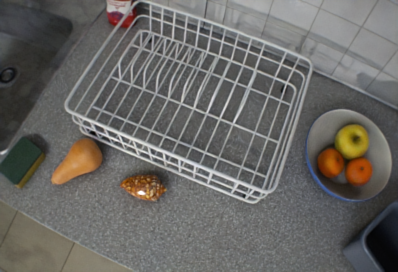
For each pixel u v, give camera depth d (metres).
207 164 0.760
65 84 0.812
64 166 0.689
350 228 0.724
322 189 0.757
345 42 0.759
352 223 0.729
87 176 0.728
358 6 0.656
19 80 1.001
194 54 0.873
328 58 0.828
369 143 0.770
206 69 0.857
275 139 0.796
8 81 0.997
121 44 0.870
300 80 0.868
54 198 0.702
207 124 0.798
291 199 0.743
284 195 0.745
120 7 0.823
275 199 0.740
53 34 0.978
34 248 1.482
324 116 0.754
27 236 1.501
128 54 0.859
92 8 0.913
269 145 0.789
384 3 0.617
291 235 0.711
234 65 0.868
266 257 0.689
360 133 0.712
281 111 0.827
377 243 0.709
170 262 0.672
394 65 0.745
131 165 0.746
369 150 0.770
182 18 0.911
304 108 0.836
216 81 0.845
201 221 0.710
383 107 0.860
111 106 0.798
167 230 0.697
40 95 0.791
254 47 0.897
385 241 0.682
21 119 0.763
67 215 0.690
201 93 0.802
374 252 0.701
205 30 0.907
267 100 0.809
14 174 0.681
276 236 0.708
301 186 0.756
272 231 0.712
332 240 0.711
